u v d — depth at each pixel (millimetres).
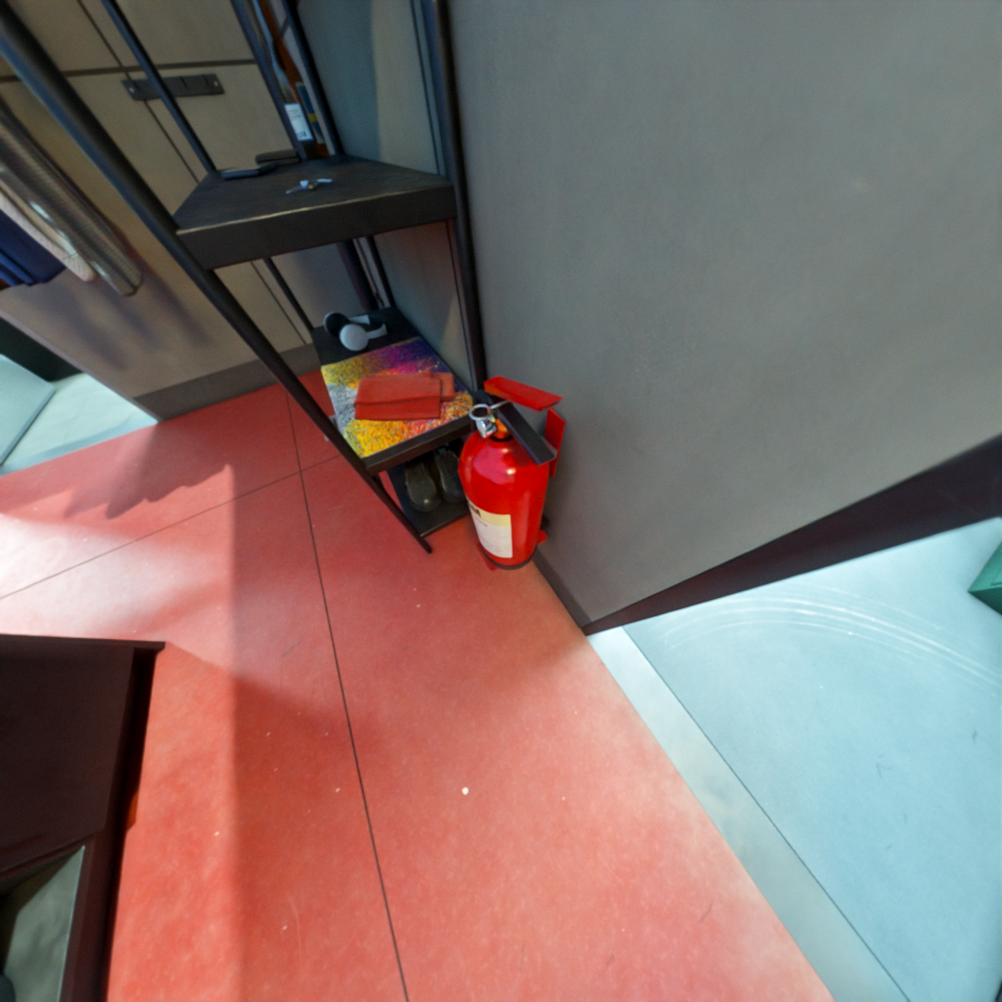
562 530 581
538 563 909
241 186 398
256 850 605
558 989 493
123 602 940
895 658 755
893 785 618
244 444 1376
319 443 1354
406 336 860
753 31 111
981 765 627
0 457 1383
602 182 191
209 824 630
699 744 675
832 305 128
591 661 785
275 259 1309
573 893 555
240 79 943
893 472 135
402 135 399
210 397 1560
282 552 1024
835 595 855
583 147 191
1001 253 90
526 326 352
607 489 364
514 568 633
